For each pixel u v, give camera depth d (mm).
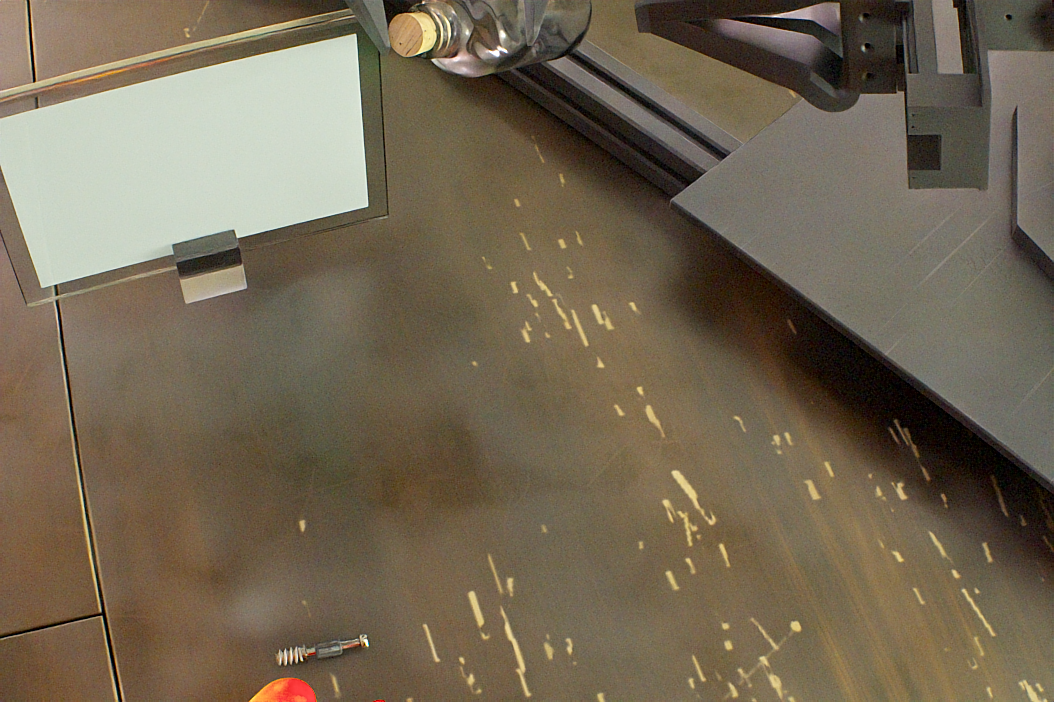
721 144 653
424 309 627
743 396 605
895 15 418
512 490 573
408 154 684
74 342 609
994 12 422
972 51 409
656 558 557
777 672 528
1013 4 418
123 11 745
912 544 564
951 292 597
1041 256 605
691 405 601
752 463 585
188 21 741
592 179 678
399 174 676
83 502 561
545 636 535
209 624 531
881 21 421
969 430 599
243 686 517
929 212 625
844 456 589
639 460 584
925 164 402
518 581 548
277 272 637
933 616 544
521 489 573
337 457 579
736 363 616
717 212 619
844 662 532
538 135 695
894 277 601
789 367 615
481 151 687
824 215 621
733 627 540
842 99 449
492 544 558
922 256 609
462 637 533
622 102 667
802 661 532
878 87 442
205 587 541
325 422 589
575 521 565
